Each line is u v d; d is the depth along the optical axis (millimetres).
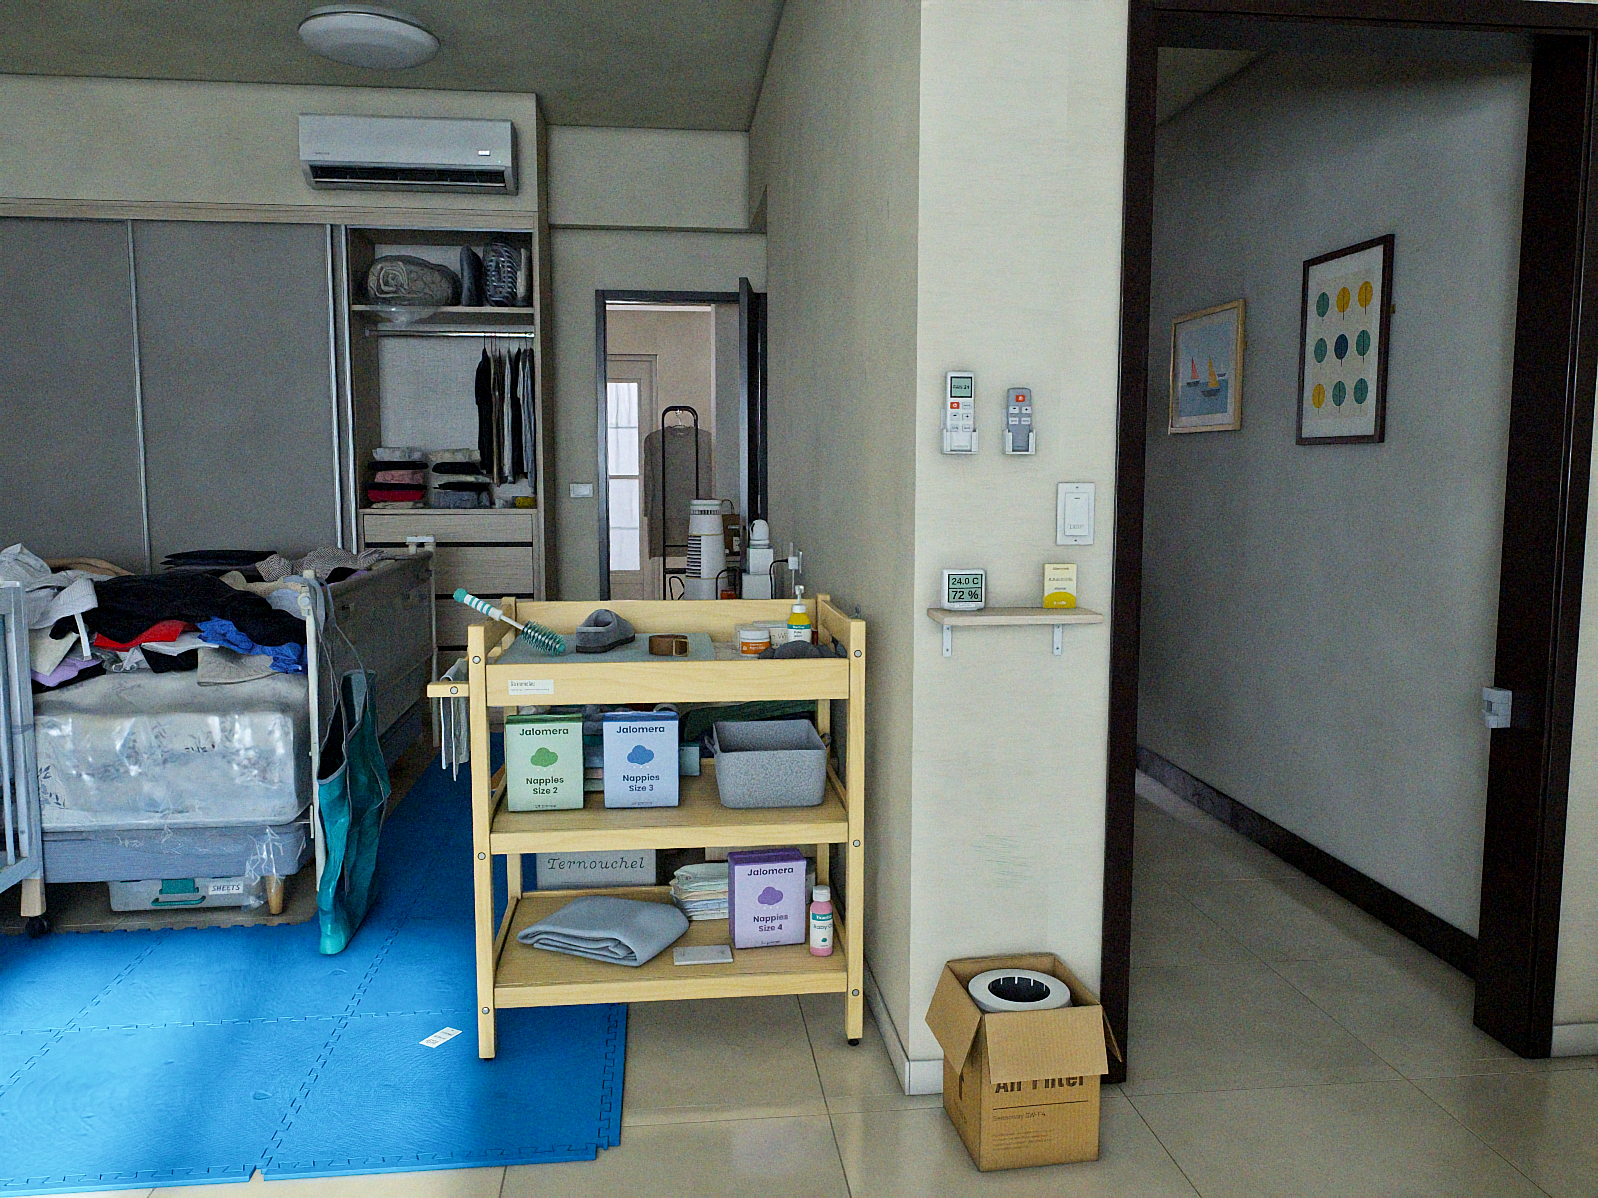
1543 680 2518
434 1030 2690
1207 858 3917
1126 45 2279
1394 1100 2419
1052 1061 2136
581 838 2522
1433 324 3134
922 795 2383
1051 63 2266
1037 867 2426
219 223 5588
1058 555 2365
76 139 5462
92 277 5606
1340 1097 2430
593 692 2494
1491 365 2918
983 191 2276
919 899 2404
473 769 2476
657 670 2504
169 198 5532
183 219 5548
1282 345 3891
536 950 2731
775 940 2749
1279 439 3916
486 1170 2172
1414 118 3204
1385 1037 2686
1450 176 3061
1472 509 2991
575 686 2488
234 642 3485
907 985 2443
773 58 4983
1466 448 3011
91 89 5449
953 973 2366
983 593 2304
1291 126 3823
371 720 3341
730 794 2666
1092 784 2421
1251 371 4096
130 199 5514
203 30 4860
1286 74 3850
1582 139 2397
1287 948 3184
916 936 2411
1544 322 2505
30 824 3172
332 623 3355
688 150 6285
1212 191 4369
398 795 4651
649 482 8253
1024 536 2353
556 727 2639
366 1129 2287
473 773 2476
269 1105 2373
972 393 2289
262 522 5744
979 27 2244
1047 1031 2147
